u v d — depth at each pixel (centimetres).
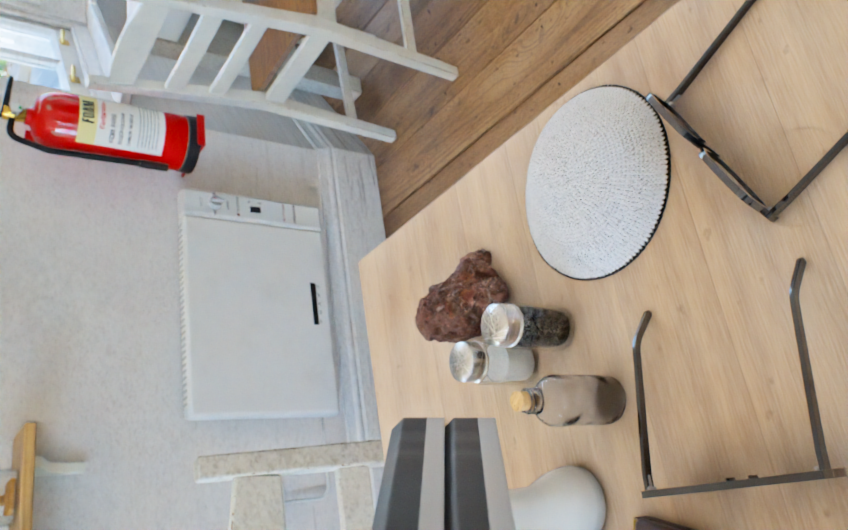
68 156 183.5
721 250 55.8
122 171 200.9
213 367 185.6
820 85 51.0
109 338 182.0
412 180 230.1
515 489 60.3
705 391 55.7
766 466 51.4
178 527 173.9
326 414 198.6
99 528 165.0
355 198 238.6
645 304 61.0
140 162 191.8
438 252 85.0
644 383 60.3
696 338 56.8
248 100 213.0
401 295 90.3
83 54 236.5
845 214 48.8
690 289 57.7
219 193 205.6
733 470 53.3
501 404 73.9
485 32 207.6
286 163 231.8
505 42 200.2
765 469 51.4
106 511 167.0
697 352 56.6
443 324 73.0
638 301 61.6
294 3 200.9
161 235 199.9
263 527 98.0
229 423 190.1
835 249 49.1
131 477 172.6
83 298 182.3
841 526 47.1
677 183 59.6
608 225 62.0
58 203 188.0
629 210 60.9
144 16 172.8
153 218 200.5
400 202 234.9
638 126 61.5
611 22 169.9
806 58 52.0
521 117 191.8
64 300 179.7
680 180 59.4
